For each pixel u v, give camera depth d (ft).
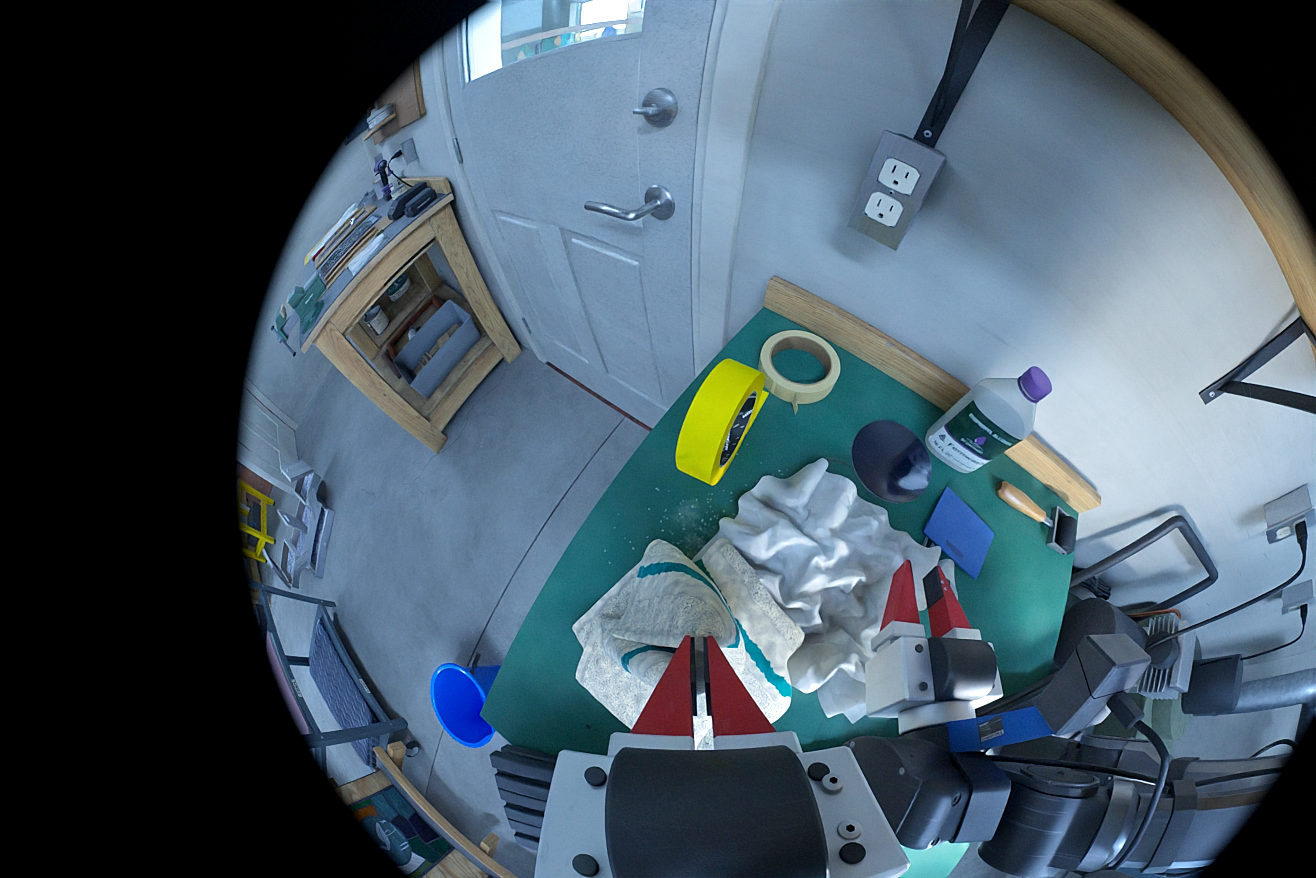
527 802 0.516
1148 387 0.926
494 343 3.501
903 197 0.814
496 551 3.110
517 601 2.996
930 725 0.571
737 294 1.694
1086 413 1.219
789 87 0.695
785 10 0.410
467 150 1.072
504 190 1.462
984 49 0.360
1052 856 0.213
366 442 2.744
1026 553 1.389
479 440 3.478
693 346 2.293
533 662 0.819
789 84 0.685
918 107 0.630
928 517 1.336
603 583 0.985
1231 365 0.575
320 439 2.204
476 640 2.642
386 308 3.024
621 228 1.558
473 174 1.321
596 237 1.684
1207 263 0.439
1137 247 0.602
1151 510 1.331
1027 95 0.434
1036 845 0.242
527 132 0.980
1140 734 1.282
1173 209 0.414
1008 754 0.831
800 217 1.174
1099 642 0.319
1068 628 1.577
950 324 1.285
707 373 1.349
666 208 1.322
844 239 1.185
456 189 1.507
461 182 1.365
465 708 2.012
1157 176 0.376
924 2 0.282
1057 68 0.302
